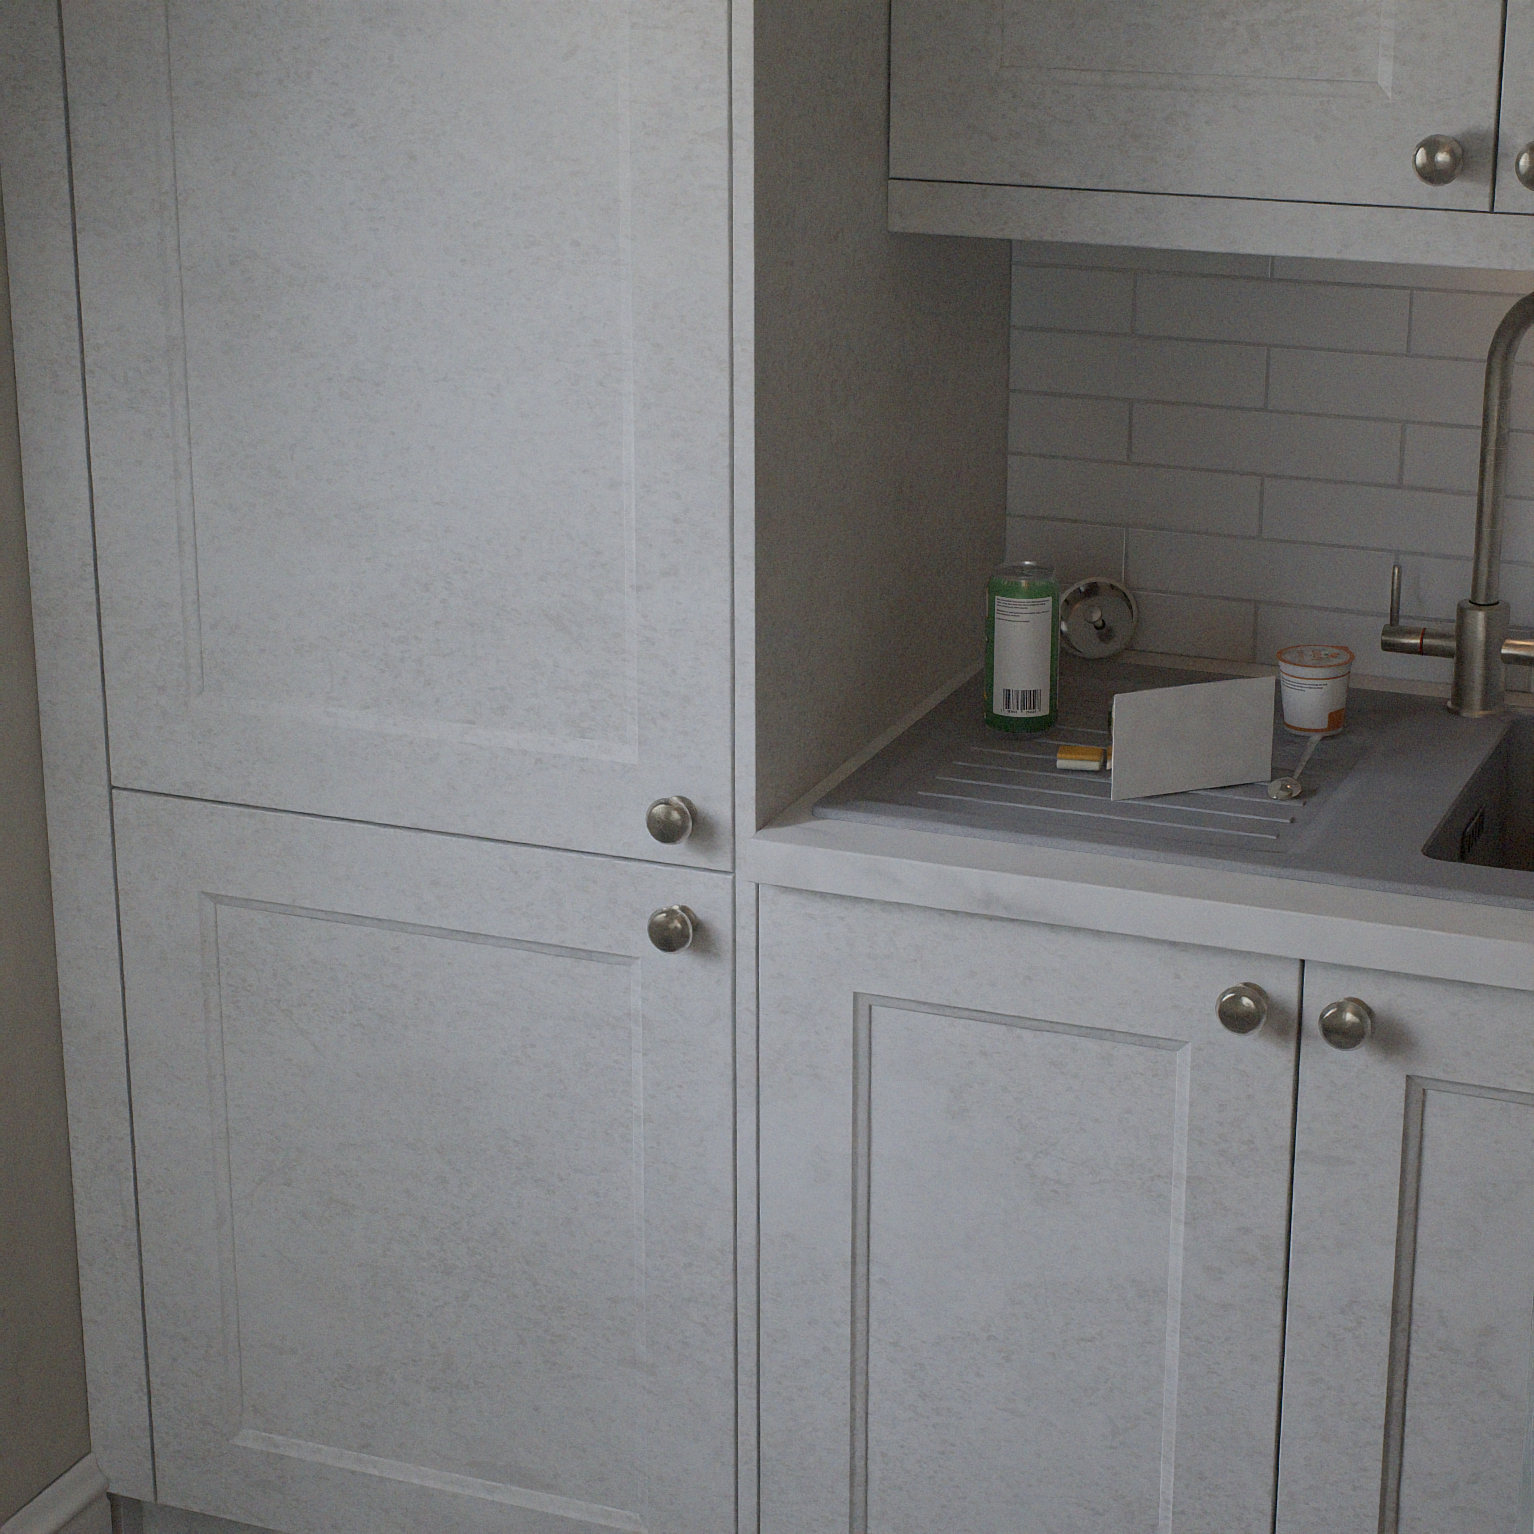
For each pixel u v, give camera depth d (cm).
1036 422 322.4
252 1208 307.2
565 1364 298.8
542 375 271.5
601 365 269.2
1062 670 315.9
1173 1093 268.3
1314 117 270.0
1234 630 320.8
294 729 289.4
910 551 302.3
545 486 274.3
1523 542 307.7
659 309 264.9
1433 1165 261.5
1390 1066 259.6
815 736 285.3
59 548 293.4
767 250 262.9
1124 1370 277.2
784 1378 289.2
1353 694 308.4
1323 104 269.5
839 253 277.3
